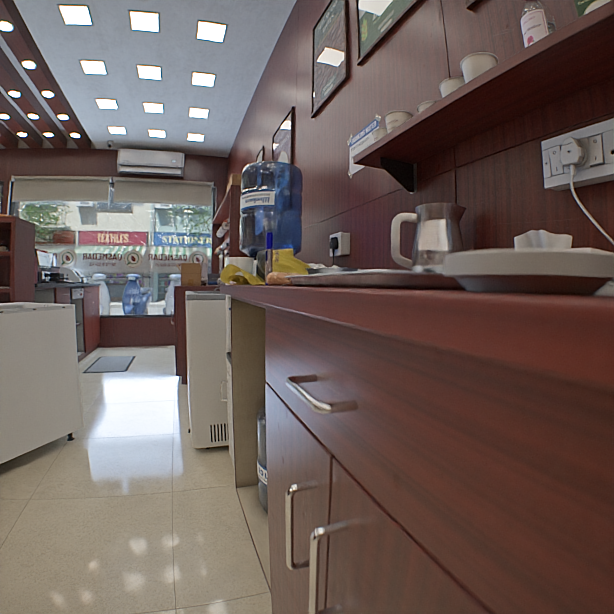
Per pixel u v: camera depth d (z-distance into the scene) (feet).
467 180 2.347
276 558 1.942
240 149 12.150
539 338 0.395
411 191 2.932
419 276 1.099
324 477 1.204
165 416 7.044
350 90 4.007
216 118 11.697
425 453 0.686
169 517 3.753
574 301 0.353
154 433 6.155
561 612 0.350
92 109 10.121
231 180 9.879
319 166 5.009
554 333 0.374
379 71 3.360
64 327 5.274
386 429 0.830
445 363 0.640
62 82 8.213
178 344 9.334
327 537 1.179
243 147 11.526
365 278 1.163
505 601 0.446
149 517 3.702
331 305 1.002
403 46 2.926
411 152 2.656
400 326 0.685
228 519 3.827
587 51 1.140
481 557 0.514
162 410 7.381
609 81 1.299
